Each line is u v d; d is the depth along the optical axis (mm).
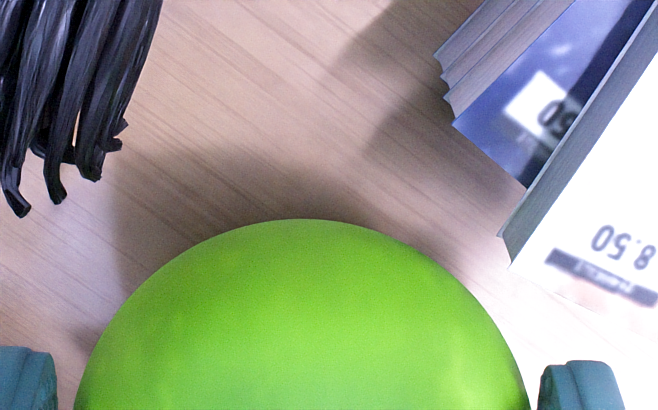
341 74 264
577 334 281
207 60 263
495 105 226
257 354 209
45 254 278
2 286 280
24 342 285
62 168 271
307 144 268
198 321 217
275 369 207
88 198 273
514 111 227
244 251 230
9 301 282
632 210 218
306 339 209
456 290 231
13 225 276
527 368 284
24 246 277
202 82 265
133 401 214
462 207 272
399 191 271
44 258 278
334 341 209
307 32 261
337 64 263
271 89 265
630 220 219
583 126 223
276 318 212
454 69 248
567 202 218
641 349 282
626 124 214
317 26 261
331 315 212
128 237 276
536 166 230
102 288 280
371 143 268
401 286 221
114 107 230
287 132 268
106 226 275
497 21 246
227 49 263
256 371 207
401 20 260
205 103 266
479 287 278
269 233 235
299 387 205
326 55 262
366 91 265
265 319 213
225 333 213
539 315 280
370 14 260
